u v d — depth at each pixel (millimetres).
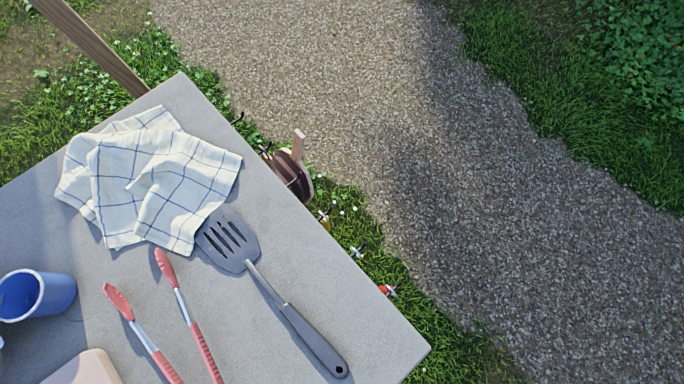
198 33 1633
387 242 1311
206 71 1547
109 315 420
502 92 1544
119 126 488
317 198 1366
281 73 1563
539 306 1240
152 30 1636
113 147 449
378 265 1279
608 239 1326
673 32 1603
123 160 456
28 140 1431
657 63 1604
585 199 1379
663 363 1183
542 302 1245
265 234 455
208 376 399
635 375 1169
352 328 418
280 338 413
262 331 416
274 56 1594
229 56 1591
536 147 1454
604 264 1293
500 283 1265
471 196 1377
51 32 1624
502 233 1326
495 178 1404
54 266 438
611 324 1223
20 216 459
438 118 1495
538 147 1454
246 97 1518
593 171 1420
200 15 1670
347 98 1523
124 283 432
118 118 511
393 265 1282
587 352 1191
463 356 1182
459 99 1529
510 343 1198
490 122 1491
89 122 1451
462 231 1329
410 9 1700
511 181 1401
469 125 1485
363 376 401
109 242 441
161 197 450
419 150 1442
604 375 1168
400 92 1537
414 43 1630
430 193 1379
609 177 1412
